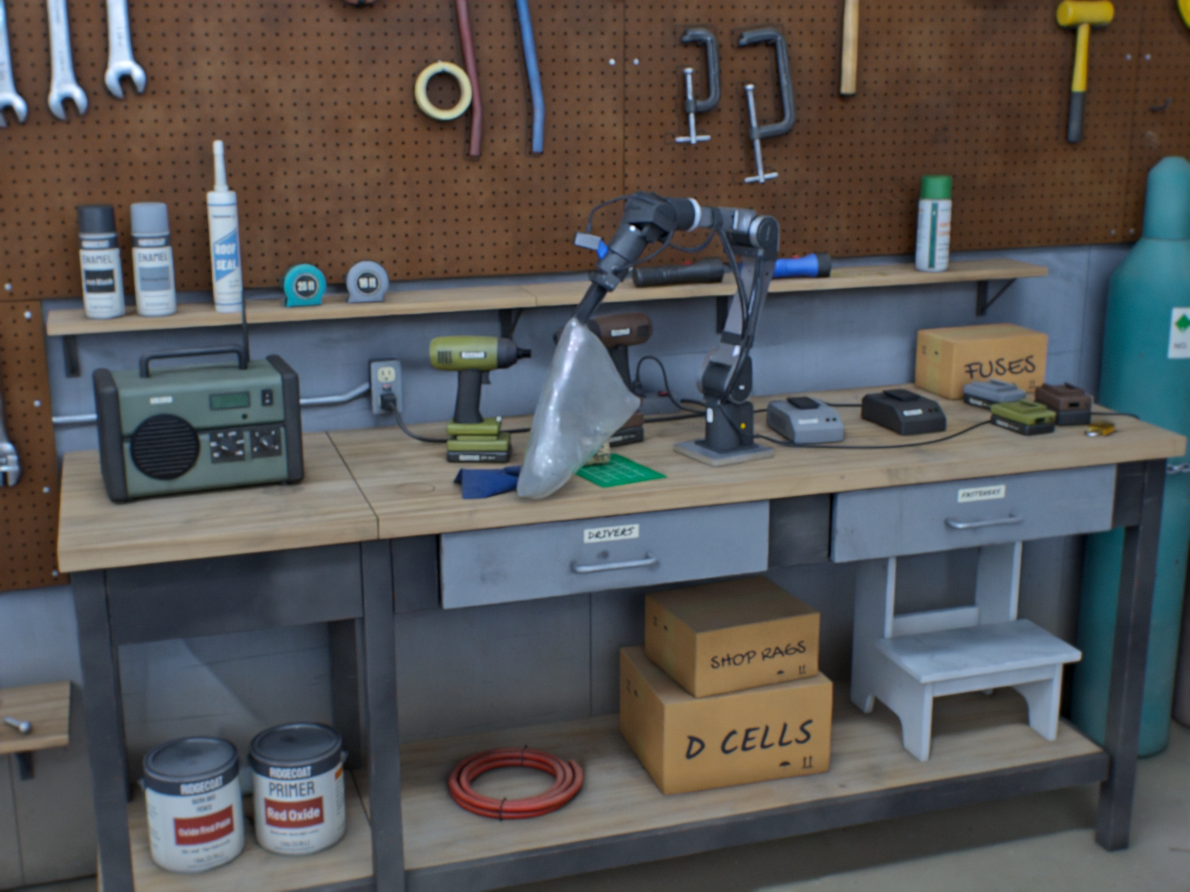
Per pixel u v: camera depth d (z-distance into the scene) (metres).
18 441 2.801
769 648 2.977
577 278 3.087
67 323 2.648
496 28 2.882
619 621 3.319
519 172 2.967
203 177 2.784
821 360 3.310
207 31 2.722
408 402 3.042
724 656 2.939
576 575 2.604
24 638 2.922
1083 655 3.603
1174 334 3.303
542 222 3.007
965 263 3.305
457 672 3.228
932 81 3.195
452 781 2.964
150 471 2.522
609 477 2.661
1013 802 3.388
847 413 3.120
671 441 2.909
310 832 2.751
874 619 3.248
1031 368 3.275
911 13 3.141
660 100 3.019
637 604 3.322
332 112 2.826
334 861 2.739
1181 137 3.424
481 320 3.046
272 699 3.113
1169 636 3.513
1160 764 3.562
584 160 3.002
